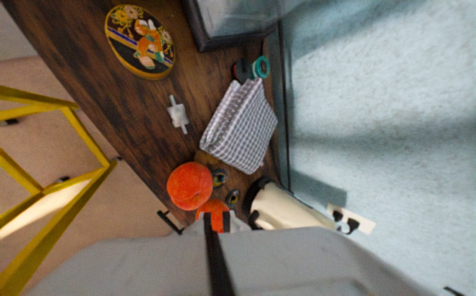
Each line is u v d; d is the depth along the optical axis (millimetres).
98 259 62
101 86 136
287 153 388
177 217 239
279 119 400
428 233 234
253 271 57
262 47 265
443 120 165
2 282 150
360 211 331
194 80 200
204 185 174
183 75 188
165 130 190
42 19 101
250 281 52
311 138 345
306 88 292
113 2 126
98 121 141
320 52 240
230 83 244
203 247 72
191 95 202
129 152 168
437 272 249
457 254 211
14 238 578
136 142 170
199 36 165
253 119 220
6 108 494
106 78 137
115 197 833
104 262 61
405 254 287
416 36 152
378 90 203
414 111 183
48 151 602
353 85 225
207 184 178
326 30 217
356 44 198
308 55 257
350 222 348
